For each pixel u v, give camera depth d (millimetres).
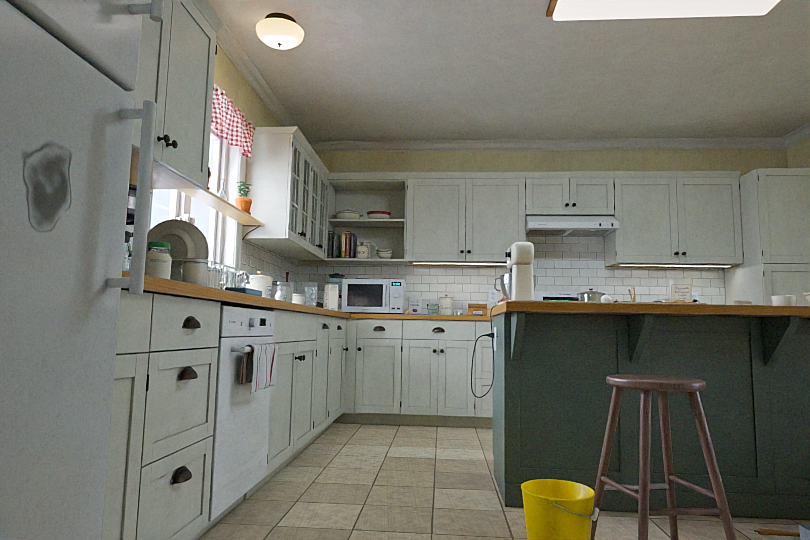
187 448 1702
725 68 3675
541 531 1808
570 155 5123
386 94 4186
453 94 4162
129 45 976
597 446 2450
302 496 2535
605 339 2500
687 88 3983
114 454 1335
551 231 4824
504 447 2474
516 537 2081
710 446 1824
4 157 701
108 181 919
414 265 5118
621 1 2835
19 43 724
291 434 2884
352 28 3276
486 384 4360
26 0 737
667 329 2476
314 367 3389
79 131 845
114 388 1332
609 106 4325
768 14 3051
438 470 3053
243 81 3761
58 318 803
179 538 1656
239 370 2113
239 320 2102
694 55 3513
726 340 2457
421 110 4477
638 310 2244
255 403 2298
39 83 761
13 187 717
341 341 4291
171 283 1531
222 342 1946
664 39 3330
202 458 1828
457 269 5081
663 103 4249
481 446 3720
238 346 2100
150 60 1975
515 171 5148
